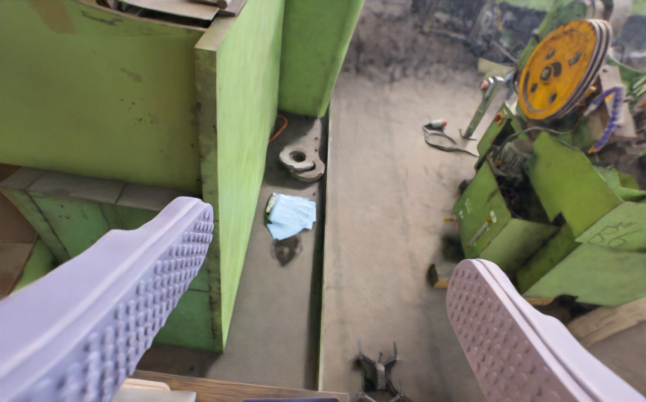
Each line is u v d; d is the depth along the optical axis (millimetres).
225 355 1058
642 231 1301
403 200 2089
